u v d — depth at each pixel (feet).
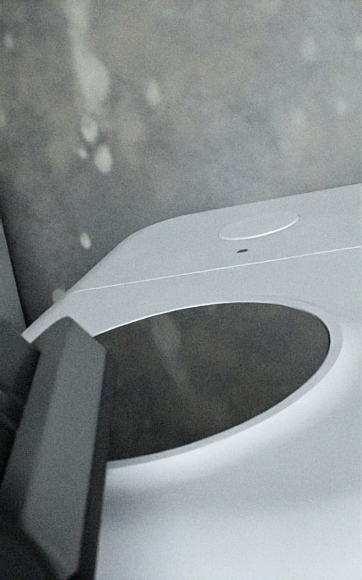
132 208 0.653
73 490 0.197
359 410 0.273
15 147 0.656
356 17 0.557
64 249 0.682
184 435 0.279
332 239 0.464
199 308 0.398
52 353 0.255
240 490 0.246
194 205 0.639
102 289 0.484
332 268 0.417
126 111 0.622
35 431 0.210
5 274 0.662
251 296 0.407
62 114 0.636
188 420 0.289
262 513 0.232
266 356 0.325
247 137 0.608
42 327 0.443
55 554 0.174
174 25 0.588
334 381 0.294
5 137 0.655
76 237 0.675
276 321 0.357
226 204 0.633
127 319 0.408
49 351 0.260
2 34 0.622
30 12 0.610
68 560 0.176
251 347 0.337
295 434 0.269
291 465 0.252
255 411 0.283
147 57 0.602
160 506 0.248
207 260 0.487
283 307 0.371
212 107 0.605
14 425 0.223
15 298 0.677
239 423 0.278
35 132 0.647
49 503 0.185
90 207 0.661
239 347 0.340
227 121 0.607
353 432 0.261
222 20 0.579
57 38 0.613
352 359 0.308
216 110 0.605
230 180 0.624
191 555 0.228
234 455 0.265
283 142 0.603
